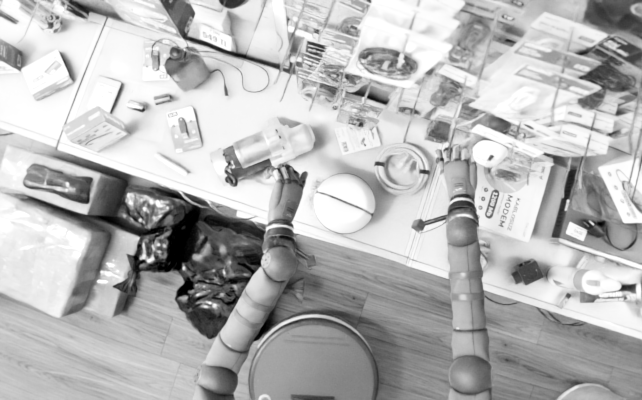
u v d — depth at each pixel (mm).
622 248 1305
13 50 1270
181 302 2029
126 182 2259
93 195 1939
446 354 2299
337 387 2007
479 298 1051
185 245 2028
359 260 2310
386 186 1315
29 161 1936
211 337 2056
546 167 1303
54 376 2199
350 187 1203
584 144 851
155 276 2258
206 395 1010
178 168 1303
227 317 1980
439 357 2296
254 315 1019
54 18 1265
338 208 1198
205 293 1977
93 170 2113
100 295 2093
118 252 2107
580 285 1164
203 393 1014
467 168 1153
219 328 2007
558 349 2327
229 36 867
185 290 2050
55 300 1880
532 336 2325
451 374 1034
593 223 1282
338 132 1311
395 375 2280
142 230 2270
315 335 2018
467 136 1231
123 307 2240
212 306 1985
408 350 2291
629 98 911
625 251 1305
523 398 2302
